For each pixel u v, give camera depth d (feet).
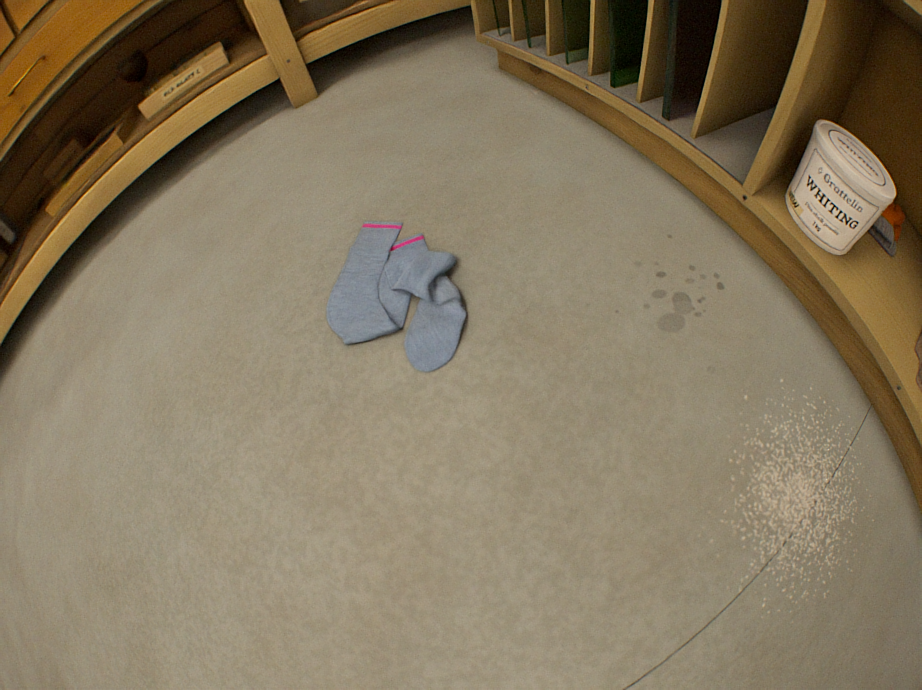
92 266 2.390
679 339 1.352
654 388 1.291
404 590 1.124
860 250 1.025
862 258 1.008
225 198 2.233
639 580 1.023
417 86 2.456
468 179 1.878
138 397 1.636
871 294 0.935
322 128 2.387
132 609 1.125
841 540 0.858
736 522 1.028
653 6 1.043
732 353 1.289
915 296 0.868
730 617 0.883
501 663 0.974
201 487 1.371
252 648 1.054
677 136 1.410
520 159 1.900
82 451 1.555
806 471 1.028
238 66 2.210
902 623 0.499
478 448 1.303
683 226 1.577
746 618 0.862
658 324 1.393
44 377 1.942
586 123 1.995
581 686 0.892
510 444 1.292
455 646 1.019
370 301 1.612
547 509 1.180
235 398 1.531
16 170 1.956
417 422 1.374
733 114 1.362
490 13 2.021
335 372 1.509
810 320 1.273
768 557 0.939
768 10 0.798
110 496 1.403
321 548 1.217
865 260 1.001
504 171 1.871
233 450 1.425
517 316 1.496
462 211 1.781
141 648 1.031
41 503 1.438
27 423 1.782
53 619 1.048
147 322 1.864
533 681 0.928
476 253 1.657
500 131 2.039
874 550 0.769
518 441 1.292
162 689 0.934
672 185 1.699
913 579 0.581
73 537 1.312
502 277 1.584
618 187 1.728
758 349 1.273
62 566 1.228
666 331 1.375
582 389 1.335
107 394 1.694
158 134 2.093
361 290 1.651
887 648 0.481
